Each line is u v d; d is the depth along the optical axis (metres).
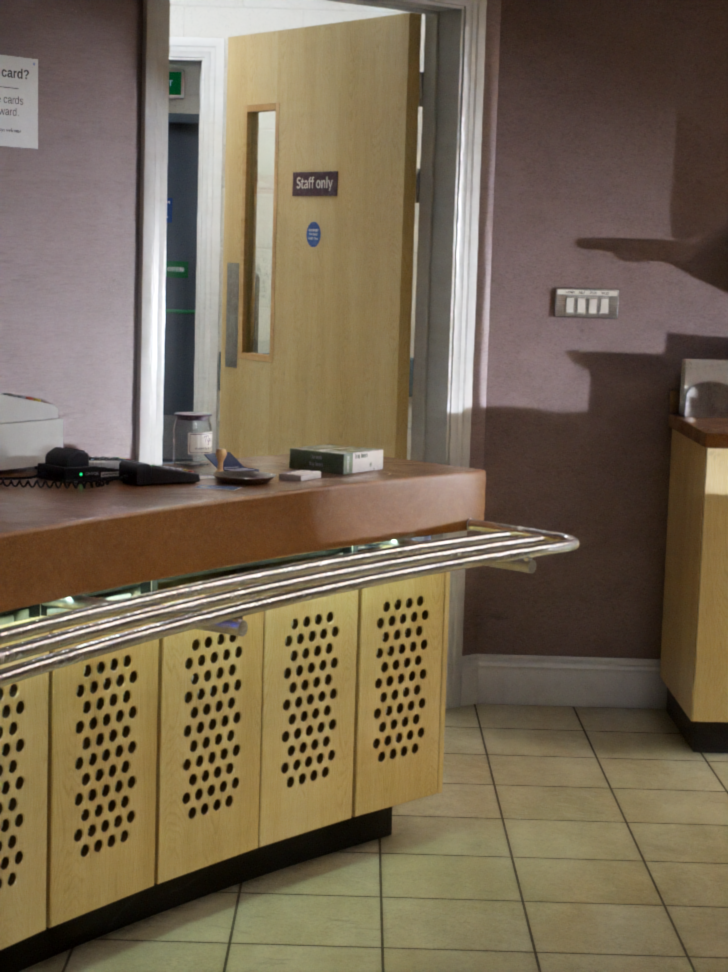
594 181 5.726
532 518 5.846
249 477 4.090
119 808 3.682
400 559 3.798
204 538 3.720
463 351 5.696
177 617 3.314
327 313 6.063
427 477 4.262
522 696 5.890
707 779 5.113
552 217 5.738
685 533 5.507
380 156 5.798
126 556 3.533
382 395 5.844
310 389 6.160
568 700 5.892
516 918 3.998
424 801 4.827
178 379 11.999
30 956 3.644
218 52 7.330
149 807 3.760
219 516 3.751
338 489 4.041
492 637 5.889
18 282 4.644
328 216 6.035
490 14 5.640
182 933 3.851
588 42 5.678
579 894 4.161
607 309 5.755
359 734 4.278
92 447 4.876
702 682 5.294
